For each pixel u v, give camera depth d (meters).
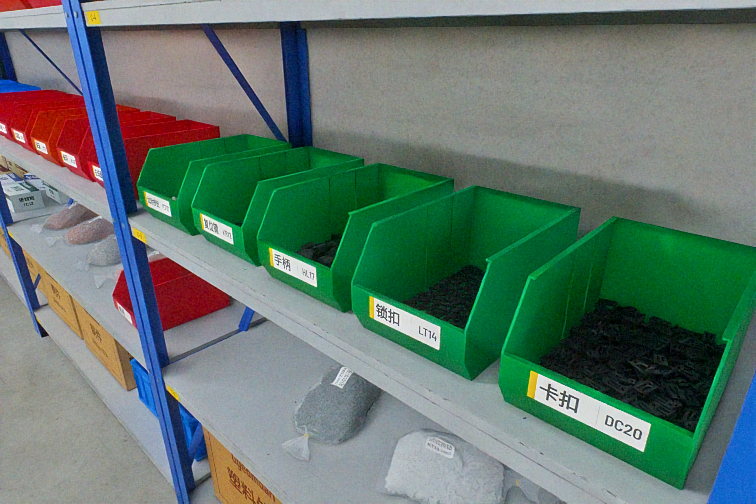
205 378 1.065
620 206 0.746
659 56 0.655
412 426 0.934
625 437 0.372
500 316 0.501
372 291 0.532
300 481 0.819
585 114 0.742
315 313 0.612
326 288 0.592
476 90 0.855
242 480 1.069
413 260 0.620
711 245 0.507
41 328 2.124
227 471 1.120
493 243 0.689
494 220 0.677
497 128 0.849
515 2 0.313
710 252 0.509
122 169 0.926
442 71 0.890
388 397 1.009
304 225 0.721
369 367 0.537
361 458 0.864
